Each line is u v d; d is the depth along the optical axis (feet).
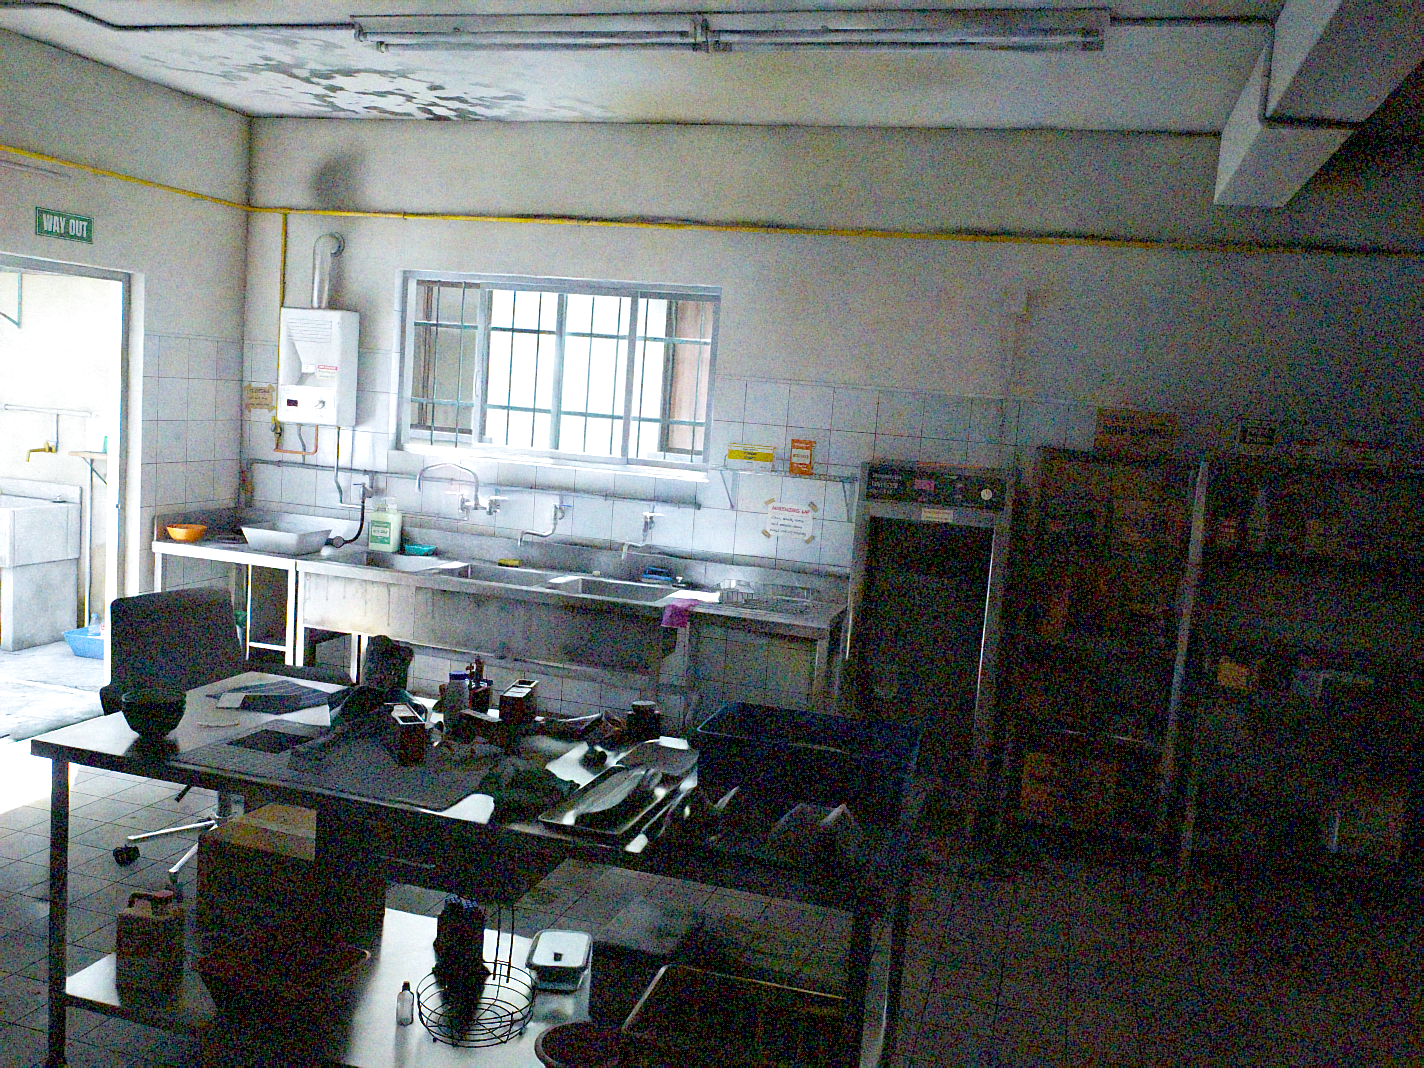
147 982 9.749
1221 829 15.340
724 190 18.018
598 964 9.821
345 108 18.806
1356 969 13.406
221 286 19.873
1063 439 17.004
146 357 18.456
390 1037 9.382
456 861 8.454
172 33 15.085
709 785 9.458
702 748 9.428
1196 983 12.778
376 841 8.619
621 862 8.102
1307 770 16.516
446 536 19.591
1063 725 16.119
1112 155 16.492
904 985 12.247
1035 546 15.779
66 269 17.180
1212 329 16.343
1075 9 11.577
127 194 17.760
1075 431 16.950
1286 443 16.219
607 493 18.968
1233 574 16.550
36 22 15.054
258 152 20.132
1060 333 16.887
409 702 10.140
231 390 20.371
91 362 23.231
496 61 15.245
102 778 16.325
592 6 12.687
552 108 17.691
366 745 9.821
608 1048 9.181
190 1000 9.695
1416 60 9.379
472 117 18.754
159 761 9.113
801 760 9.222
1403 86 13.338
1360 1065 11.367
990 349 17.168
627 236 18.498
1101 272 16.667
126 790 15.954
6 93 15.649
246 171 20.157
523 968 10.628
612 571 18.849
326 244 19.533
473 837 8.396
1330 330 15.949
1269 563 15.728
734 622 16.366
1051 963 12.986
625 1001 9.775
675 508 18.681
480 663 10.953
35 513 22.544
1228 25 11.523
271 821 11.258
